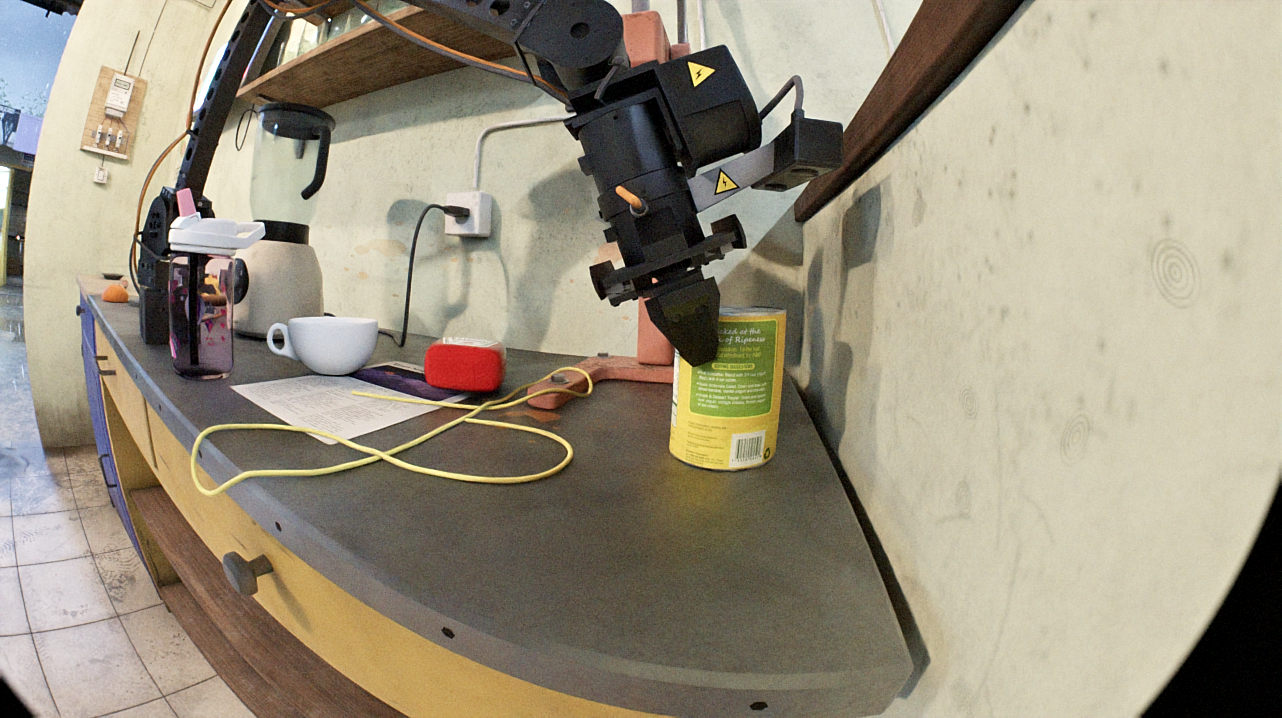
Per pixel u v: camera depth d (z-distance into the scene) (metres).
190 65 1.544
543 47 0.279
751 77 0.599
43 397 0.675
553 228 0.681
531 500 0.197
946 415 0.121
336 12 0.978
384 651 0.131
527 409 0.359
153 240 0.348
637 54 0.438
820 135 0.211
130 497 0.459
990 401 0.092
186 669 0.268
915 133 0.165
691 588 0.122
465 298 0.724
